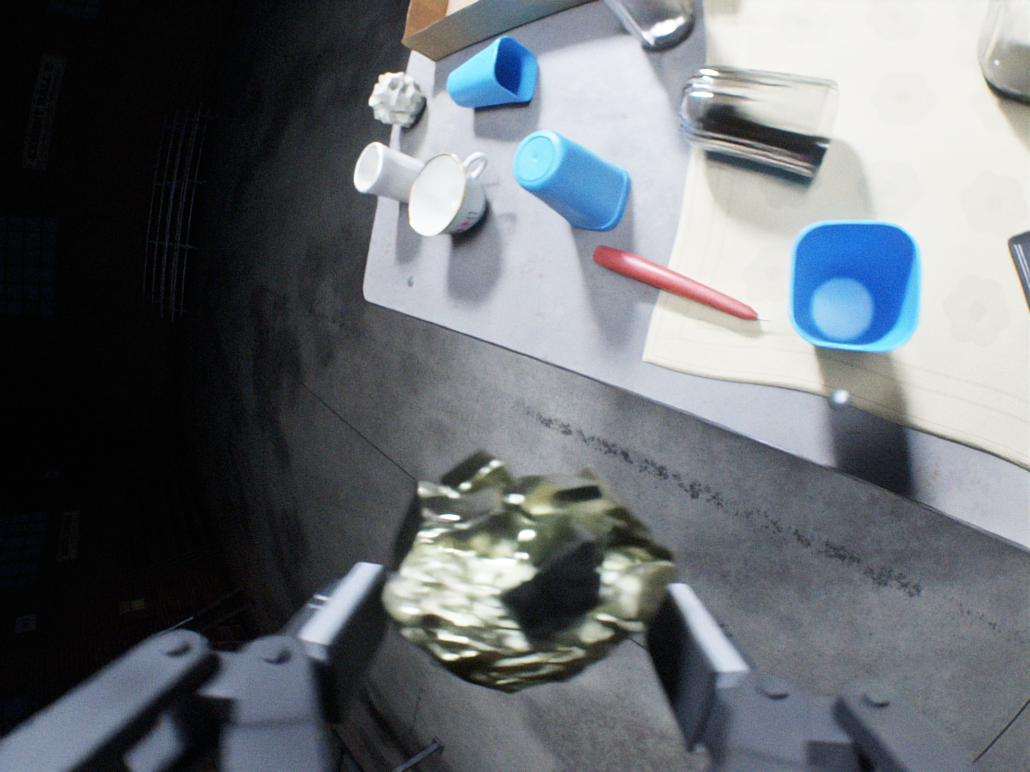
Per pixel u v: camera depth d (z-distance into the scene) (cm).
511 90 41.7
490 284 45.4
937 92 15.2
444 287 51.1
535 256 40.8
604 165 30.1
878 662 60.1
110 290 774.9
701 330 29.4
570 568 6.7
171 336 911.8
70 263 692.9
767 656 79.1
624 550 7.1
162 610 465.7
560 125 37.6
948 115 15.0
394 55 191.1
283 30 362.5
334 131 241.9
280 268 311.0
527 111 40.5
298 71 307.0
